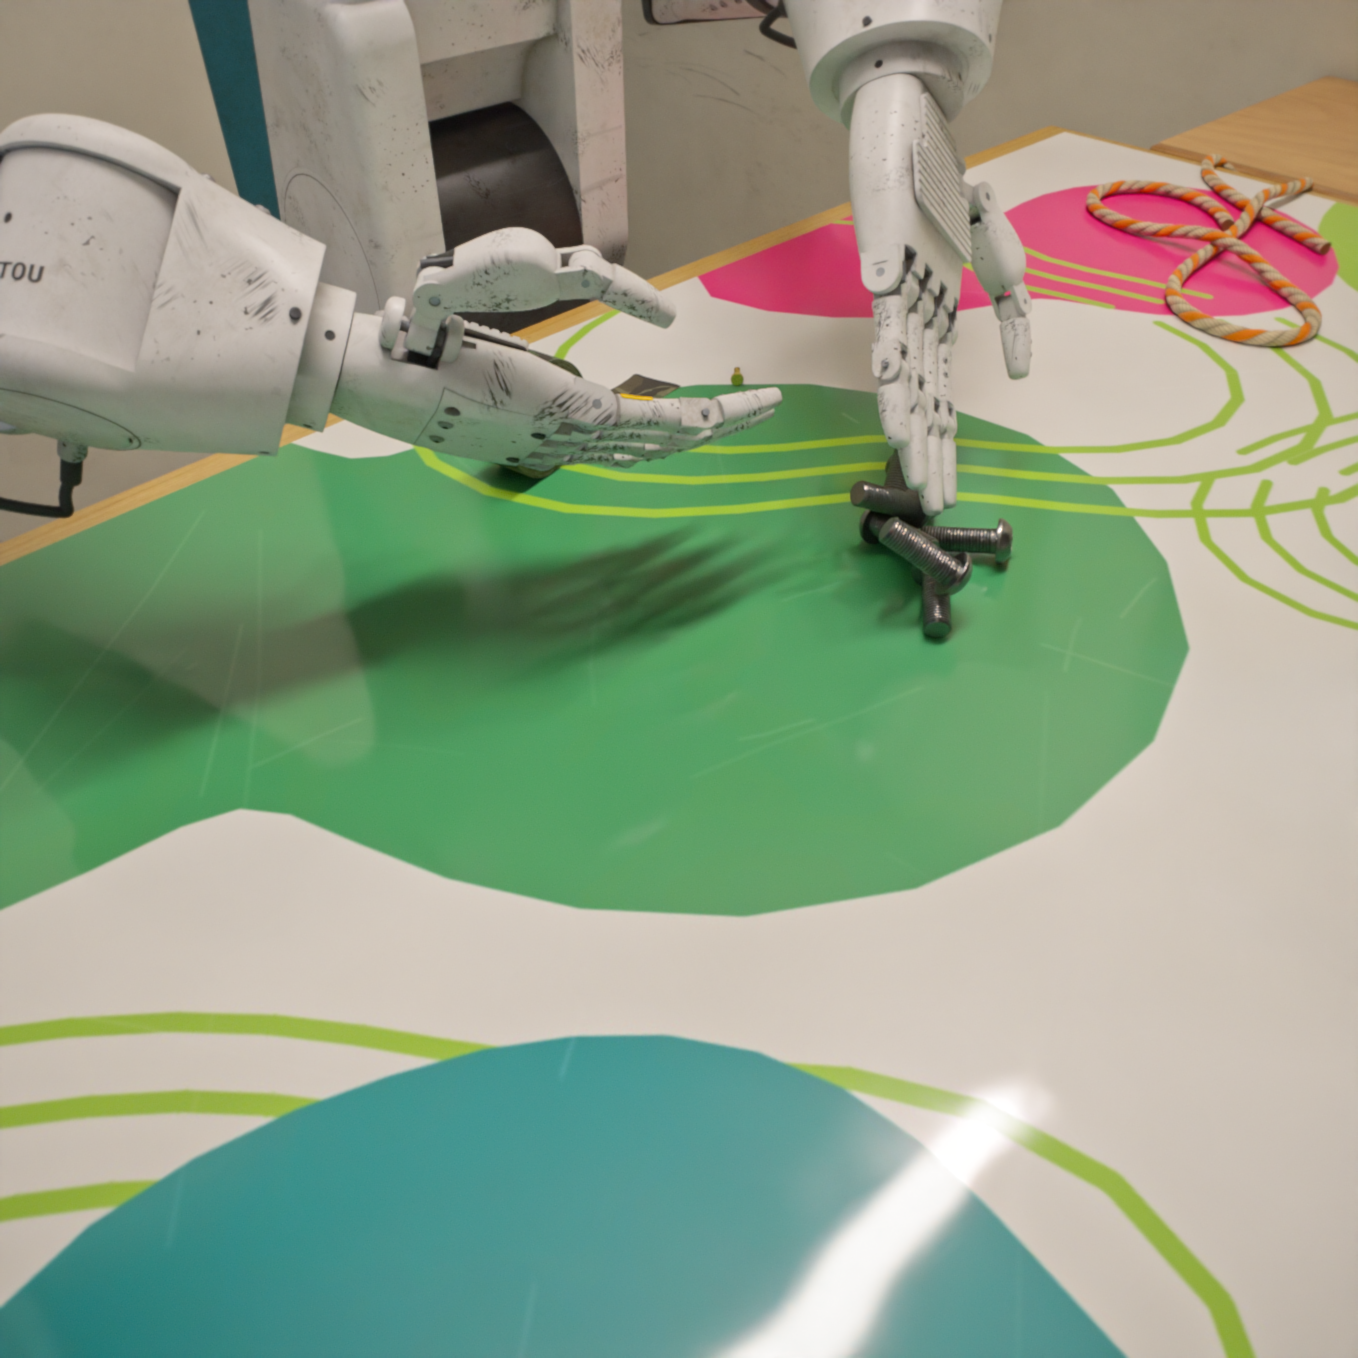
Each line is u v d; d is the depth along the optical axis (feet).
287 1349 0.933
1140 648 1.569
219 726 1.501
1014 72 4.858
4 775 1.442
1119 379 2.150
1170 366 2.186
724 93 6.180
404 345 1.325
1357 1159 1.026
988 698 1.502
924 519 1.717
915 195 1.494
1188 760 1.409
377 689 1.547
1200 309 2.376
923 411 1.556
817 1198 1.019
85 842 1.355
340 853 1.334
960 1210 1.007
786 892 1.276
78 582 1.751
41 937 1.252
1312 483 1.870
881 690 1.519
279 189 2.493
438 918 1.261
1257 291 2.441
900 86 1.530
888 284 1.480
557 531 1.816
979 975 1.188
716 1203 1.018
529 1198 1.026
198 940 1.246
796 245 2.679
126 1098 1.106
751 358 2.247
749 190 6.386
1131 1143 1.047
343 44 2.001
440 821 1.368
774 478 1.916
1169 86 4.393
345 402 1.395
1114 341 2.270
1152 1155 1.038
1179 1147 1.042
